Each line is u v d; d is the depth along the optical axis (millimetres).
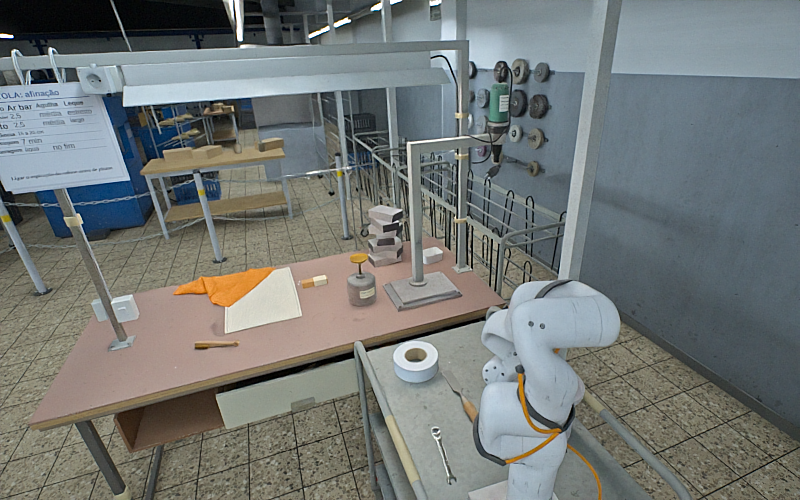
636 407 2353
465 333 1606
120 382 1391
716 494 1876
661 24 2385
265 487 2007
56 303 3699
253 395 1491
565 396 656
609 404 2382
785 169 1945
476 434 810
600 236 3165
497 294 1797
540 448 735
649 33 2466
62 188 1328
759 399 2257
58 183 1298
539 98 3441
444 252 2200
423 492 924
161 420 1551
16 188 1266
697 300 2498
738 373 2341
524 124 3803
